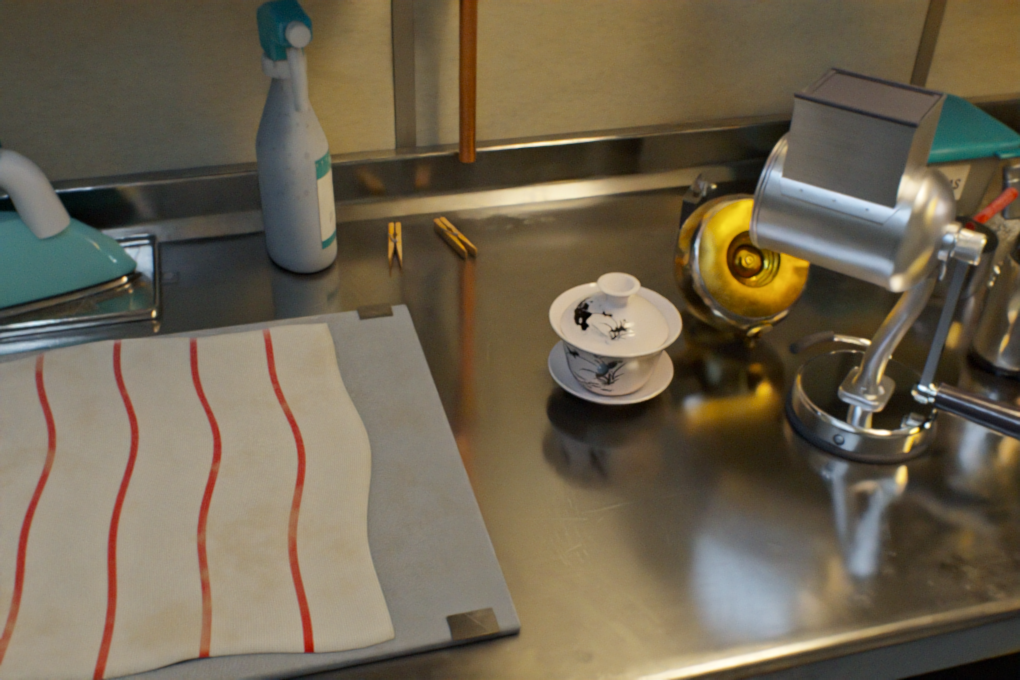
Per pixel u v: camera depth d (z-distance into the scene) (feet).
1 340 3.054
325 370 2.918
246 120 3.488
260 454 2.640
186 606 2.246
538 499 2.578
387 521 2.467
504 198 3.780
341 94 3.522
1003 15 4.010
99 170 3.456
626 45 3.686
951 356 3.094
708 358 3.058
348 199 3.657
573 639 2.239
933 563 2.435
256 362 2.945
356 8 3.375
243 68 3.390
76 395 2.803
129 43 3.256
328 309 3.218
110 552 2.364
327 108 3.537
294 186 3.185
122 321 3.126
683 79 3.818
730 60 3.823
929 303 3.320
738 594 2.348
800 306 3.289
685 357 3.060
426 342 3.091
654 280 3.391
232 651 2.154
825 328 3.196
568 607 2.310
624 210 3.762
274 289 3.301
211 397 2.816
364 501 2.512
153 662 2.127
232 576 2.314
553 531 2.493
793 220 2.537
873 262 2.476
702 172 3.949
